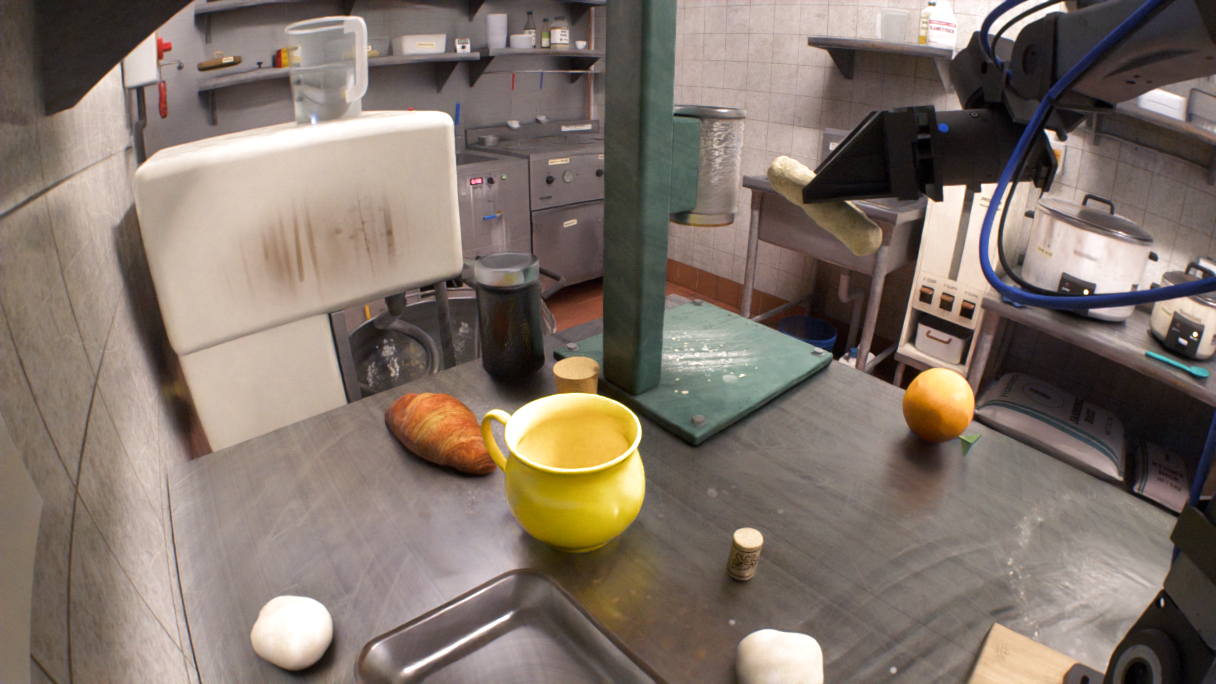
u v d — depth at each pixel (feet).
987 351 5.300
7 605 0.294
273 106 7.532
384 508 1.493
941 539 1.394
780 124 8.615
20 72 0.571
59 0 0.653
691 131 1.716
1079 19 0.752
